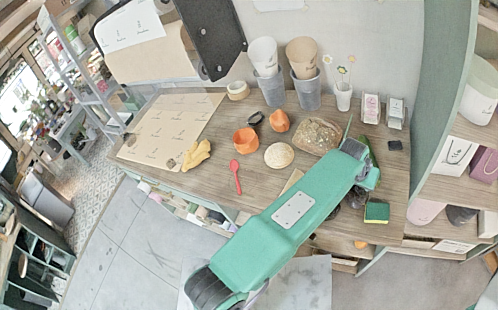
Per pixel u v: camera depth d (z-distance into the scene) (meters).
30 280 1.366
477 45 0.371
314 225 0.321
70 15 0.928
